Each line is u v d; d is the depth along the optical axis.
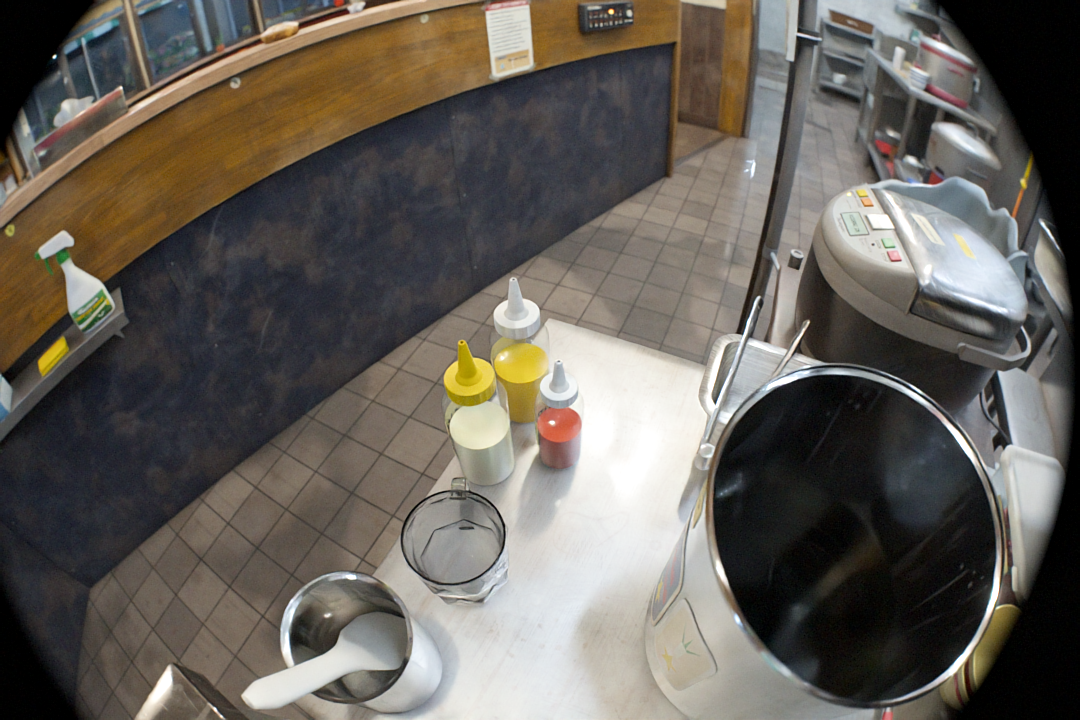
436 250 1.638
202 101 0.818
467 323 1.790
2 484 0.745
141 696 0.872
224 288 1.138
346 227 1.337
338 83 1.044
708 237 2.073
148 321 1.001
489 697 0.377
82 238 0.746
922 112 2.539
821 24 3.711
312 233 1.264
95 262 0.798
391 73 1.131
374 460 1.423
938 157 1.450
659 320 1.730
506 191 1.727
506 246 1.881
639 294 1.832
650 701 0.360
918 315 0.438
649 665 0.384
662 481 0.515
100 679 0.875
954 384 0.465
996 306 0.377
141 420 1.090
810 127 3.177
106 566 1.125
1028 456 0.351
